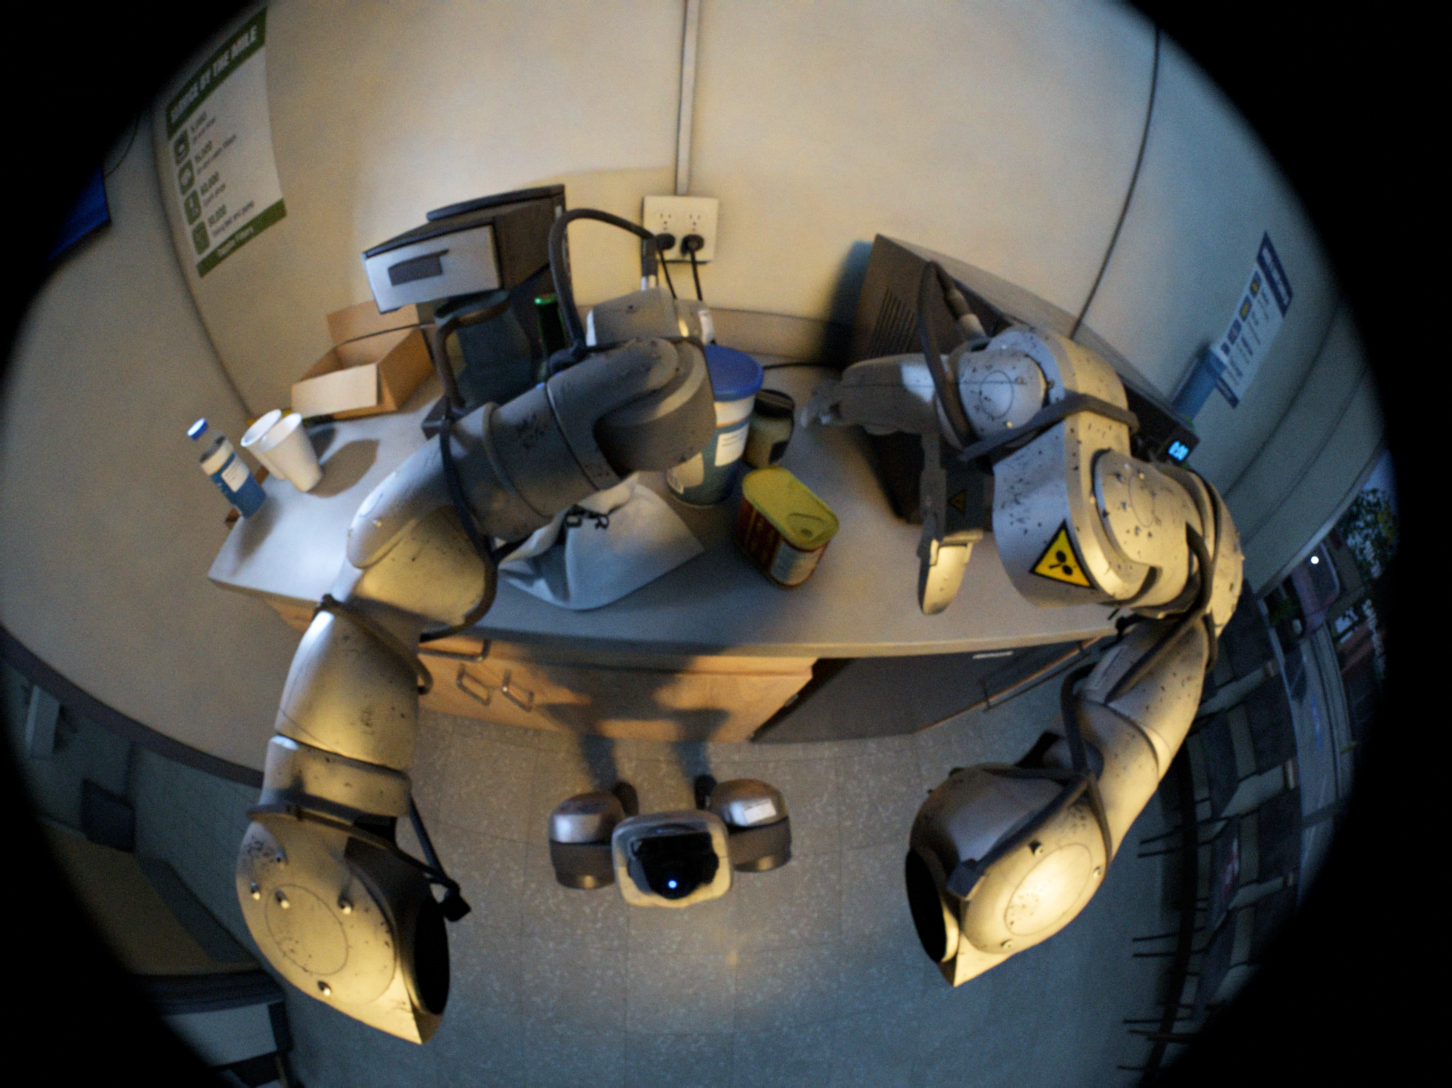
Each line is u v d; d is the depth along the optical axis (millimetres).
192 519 554
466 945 667
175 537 491
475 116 321
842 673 539
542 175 438
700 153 422
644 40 247
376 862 90
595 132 384
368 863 85
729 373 354
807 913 810
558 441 153
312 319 565
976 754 1079
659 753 1102
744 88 320
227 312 448
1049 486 89
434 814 906
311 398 506
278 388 690
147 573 386
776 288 620
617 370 150
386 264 294
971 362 118
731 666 519
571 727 953
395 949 63
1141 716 81
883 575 426
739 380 347
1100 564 75
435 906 107
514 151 393
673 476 445
